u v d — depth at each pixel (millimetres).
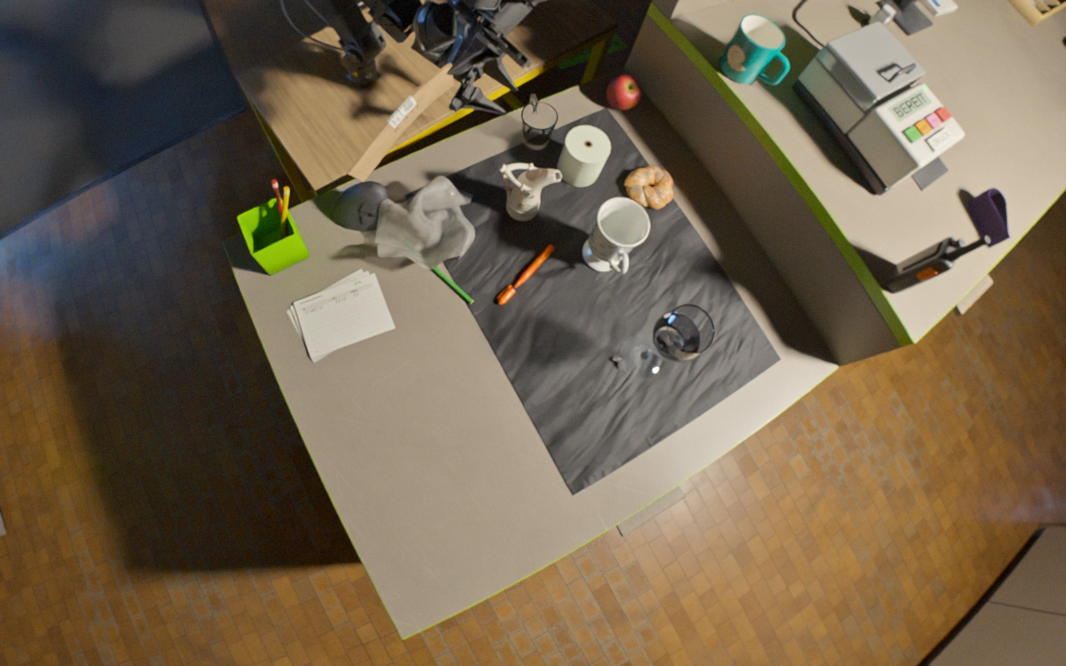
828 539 1403
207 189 1839
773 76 828
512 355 861
